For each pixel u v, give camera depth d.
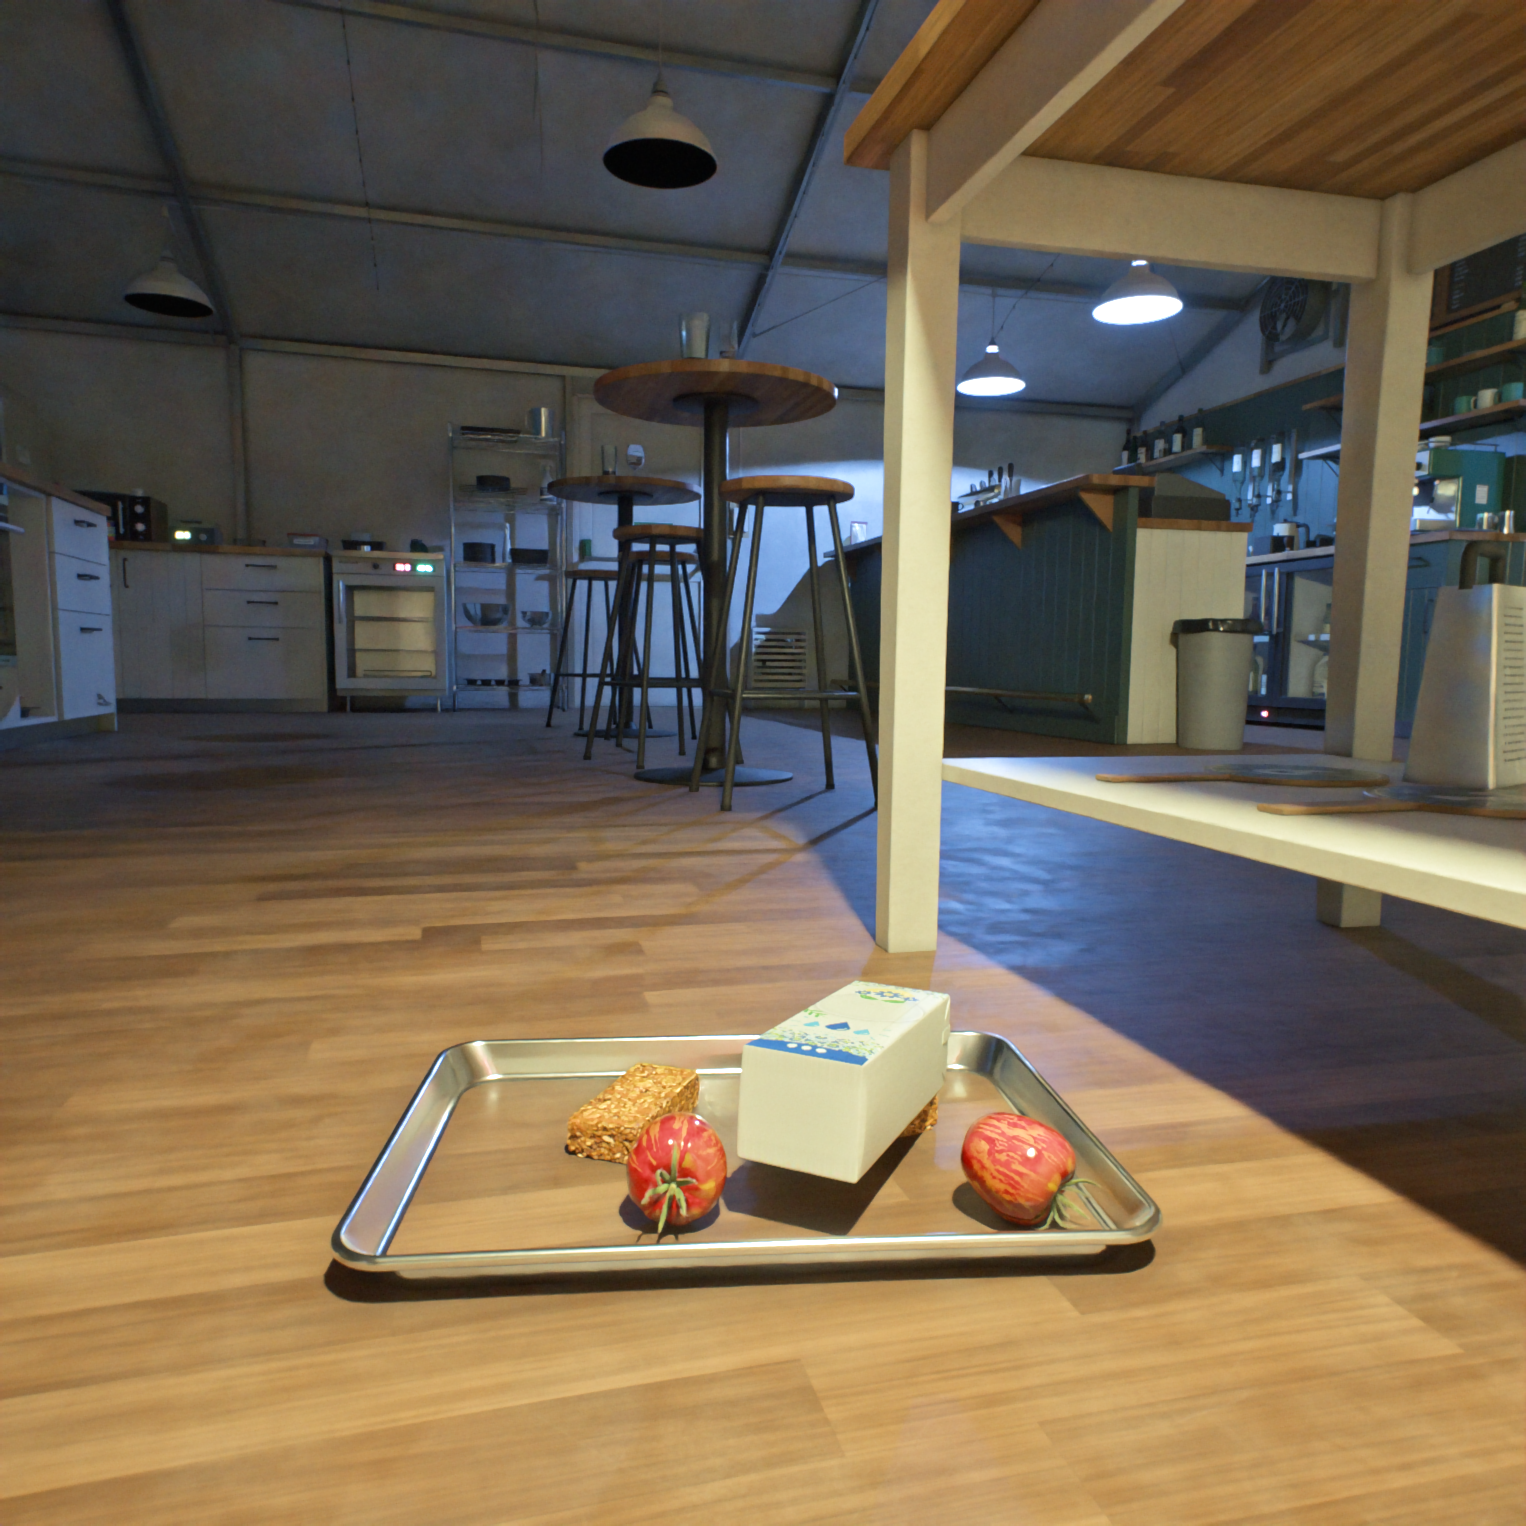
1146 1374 0.526
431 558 6.400
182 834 2.050
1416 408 1.369
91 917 1.405
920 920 1.272
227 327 6.507
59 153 5.343
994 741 4.701
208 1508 0.442
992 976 1.177
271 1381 0.516
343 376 6.886
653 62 4.972
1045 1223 0.663
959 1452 0.473
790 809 2.477
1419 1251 0.642
